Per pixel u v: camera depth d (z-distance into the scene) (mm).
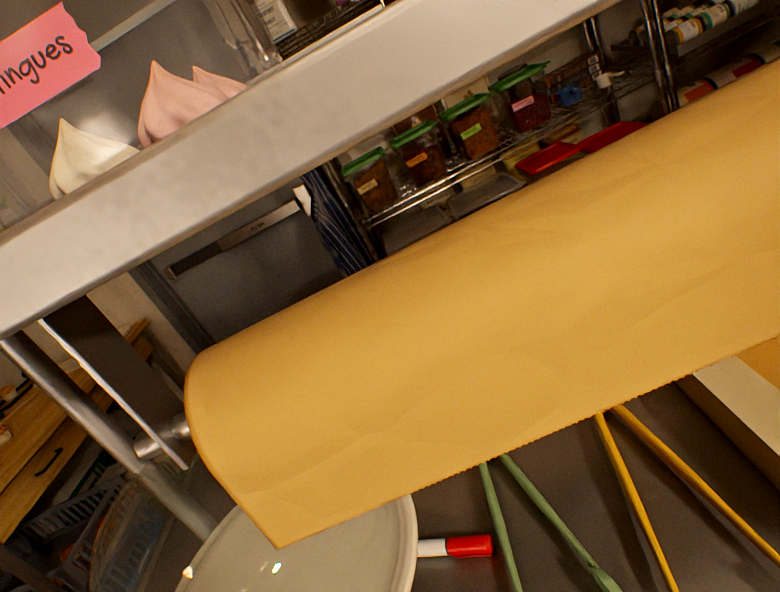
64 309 214
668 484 441
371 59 134
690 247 180
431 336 193
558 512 469
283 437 205
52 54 177
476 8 130
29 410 1855
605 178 192
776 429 383
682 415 493
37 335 2366
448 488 558
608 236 183
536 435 210
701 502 414
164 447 237
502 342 192
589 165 202
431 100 141
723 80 1761
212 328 2543
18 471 1426
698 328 193
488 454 213
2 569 1916
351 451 208
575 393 202
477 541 465
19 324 161
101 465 2572
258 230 2262
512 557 434
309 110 138
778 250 181
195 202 147
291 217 2313
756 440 391
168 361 2491
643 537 413
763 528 377
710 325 193
